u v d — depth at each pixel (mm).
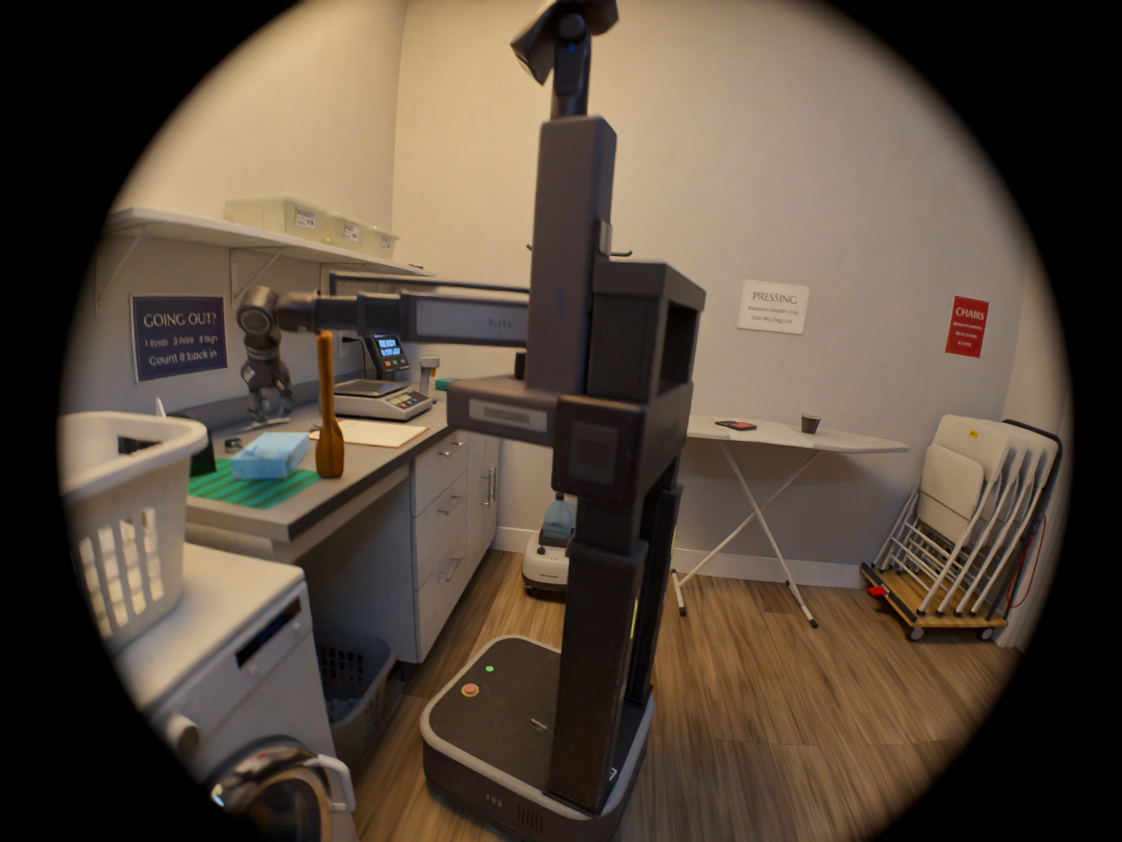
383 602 1423
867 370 2020
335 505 866
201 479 859
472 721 1103
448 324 820
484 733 1070
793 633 1908
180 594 580
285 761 594
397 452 1146
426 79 1916
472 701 1168
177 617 543
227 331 1224
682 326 956
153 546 618
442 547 1586
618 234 2006
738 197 1906
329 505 846
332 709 1322
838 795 1133
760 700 1525
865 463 2129
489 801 988
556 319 696
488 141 1963
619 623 755
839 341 2005
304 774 643
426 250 2120
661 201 1949
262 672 605
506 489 2383
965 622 1745
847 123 1762
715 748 1323
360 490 958
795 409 2107
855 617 2029
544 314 703
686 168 1901
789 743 1337
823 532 2241
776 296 1988
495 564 2320
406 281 812
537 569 1980
